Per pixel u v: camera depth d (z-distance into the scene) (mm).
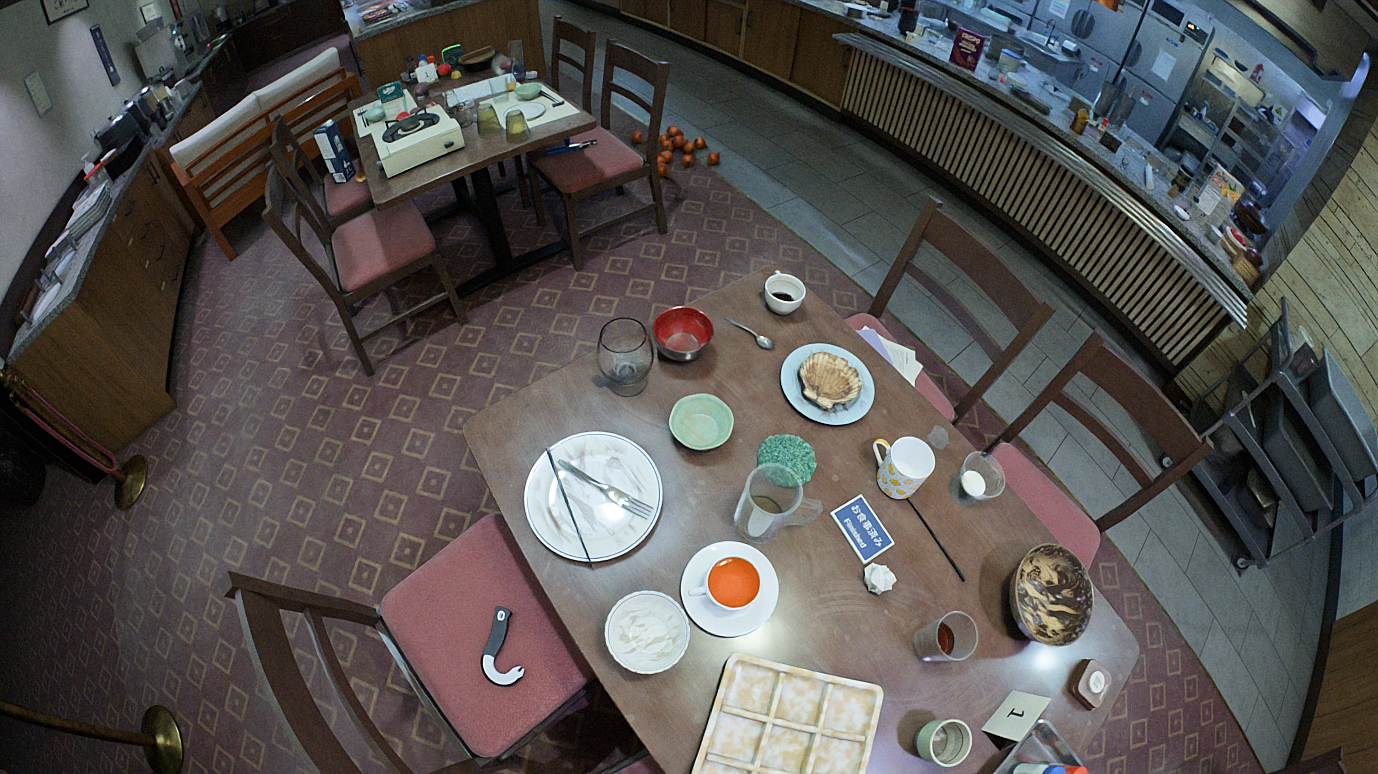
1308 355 885
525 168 2622
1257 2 735
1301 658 963
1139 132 3615
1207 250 1421
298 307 1982
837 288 2135
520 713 814
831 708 619
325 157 1698
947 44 2426
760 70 3398
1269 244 1315
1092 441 1725
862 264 2241
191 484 1419
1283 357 1069
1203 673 1092
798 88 3207
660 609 679
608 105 2021
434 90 1769
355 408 1685
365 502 1478
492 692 828
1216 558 1372
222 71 3220
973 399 1224
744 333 1015
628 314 1993
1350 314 792
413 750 1053
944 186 2730
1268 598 1206
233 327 1904
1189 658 1144
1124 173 1662
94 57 1327
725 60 3658
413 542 1418
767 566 734
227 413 1625
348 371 1781
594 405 903
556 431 869
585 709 1183
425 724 1104
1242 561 1289
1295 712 810
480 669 852
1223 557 1369
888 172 2774
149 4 2063
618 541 748
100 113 1543
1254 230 1435
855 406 908
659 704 623
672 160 2689
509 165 2644
